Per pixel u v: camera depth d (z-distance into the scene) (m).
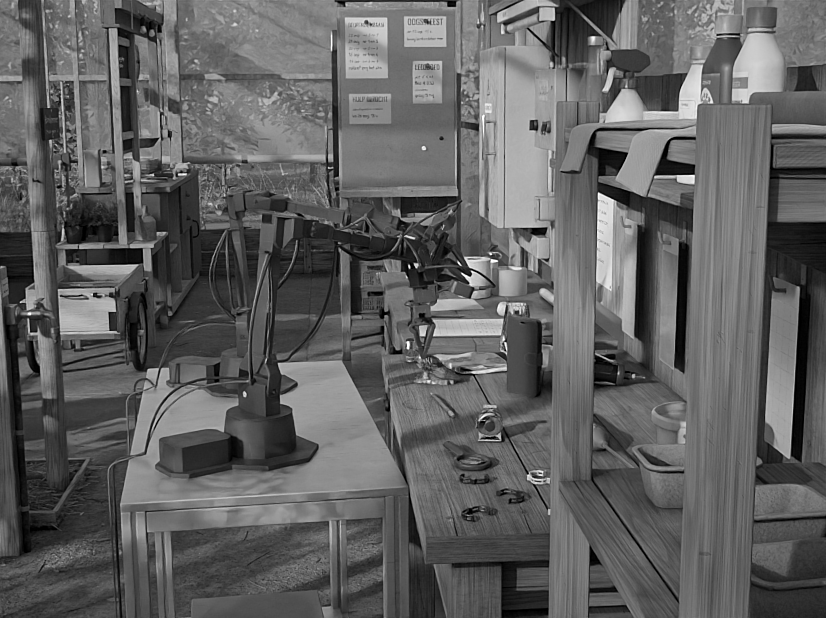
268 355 2.143
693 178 1.831
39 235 4.172
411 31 5.936
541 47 3.644
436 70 5.979
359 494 2.014
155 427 2.174
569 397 1.478
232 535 4.013
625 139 1.135
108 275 6.869
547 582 1.672
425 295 2.411
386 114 5.998
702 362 0.910
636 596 1.147
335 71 8.776
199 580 3.639
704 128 0.893
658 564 1.225
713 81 1.692
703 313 0.905
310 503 2.004
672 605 1.126
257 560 3.795
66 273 6.868
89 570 3.719
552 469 1.527
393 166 6.047
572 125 1.419
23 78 4.089
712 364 0.903
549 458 1.921
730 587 0.937
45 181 4.149
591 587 1.679
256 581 3.629
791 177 0.895
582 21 3.200
